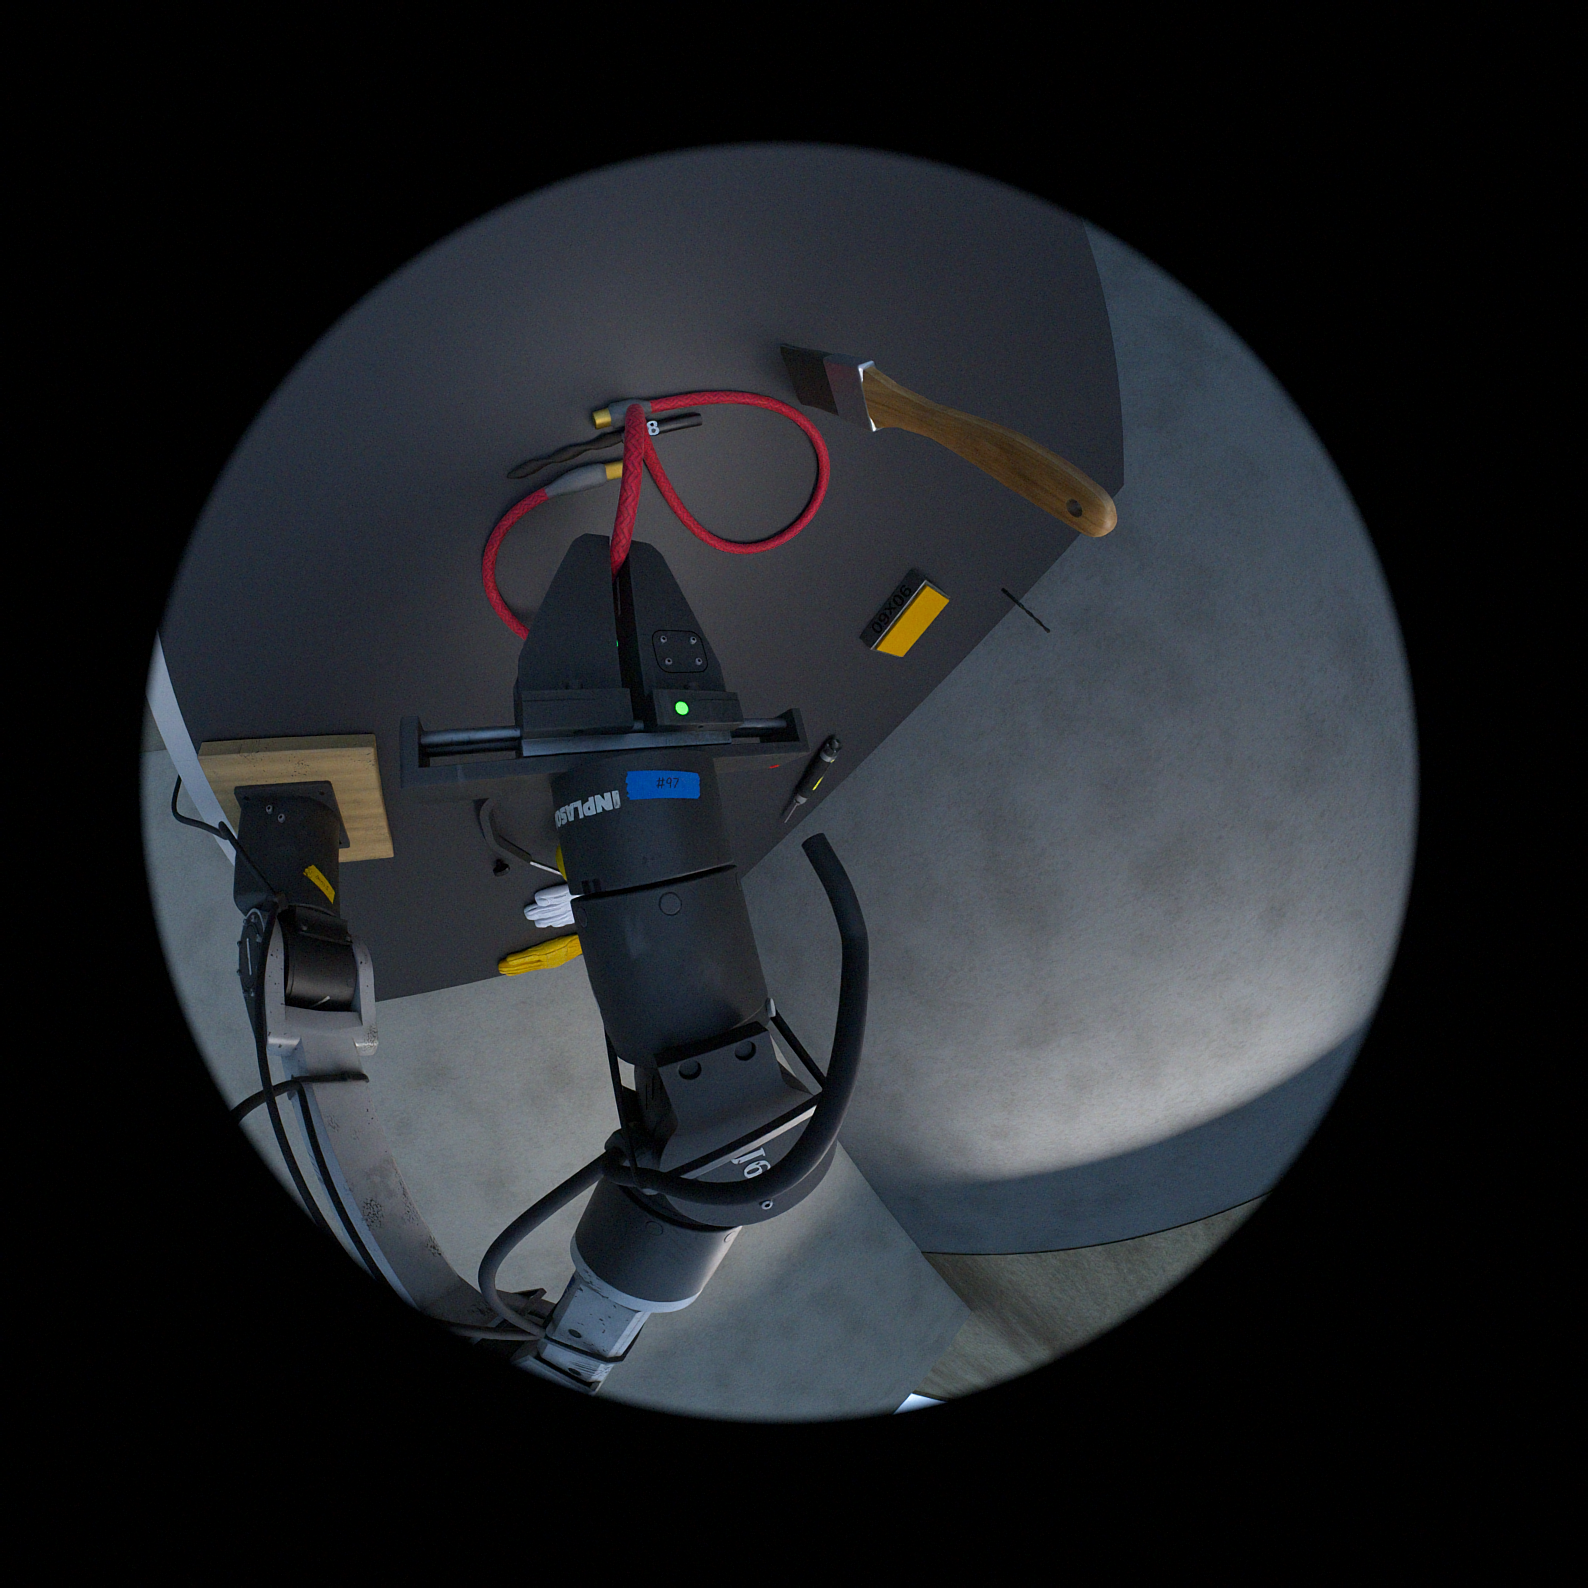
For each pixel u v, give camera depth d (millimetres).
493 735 103
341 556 114
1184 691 422
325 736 172
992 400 225
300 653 127
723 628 330
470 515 150
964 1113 682
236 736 113
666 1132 85
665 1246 75
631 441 113
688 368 144
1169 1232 257
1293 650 273
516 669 249
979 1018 676
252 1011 79
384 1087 439
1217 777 393
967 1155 664
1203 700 401
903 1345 408
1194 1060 371
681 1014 100
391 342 53
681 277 96
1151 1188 345
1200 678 400
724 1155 77
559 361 111
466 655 215
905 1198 770
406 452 101
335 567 115
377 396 69
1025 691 607
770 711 473
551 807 395
